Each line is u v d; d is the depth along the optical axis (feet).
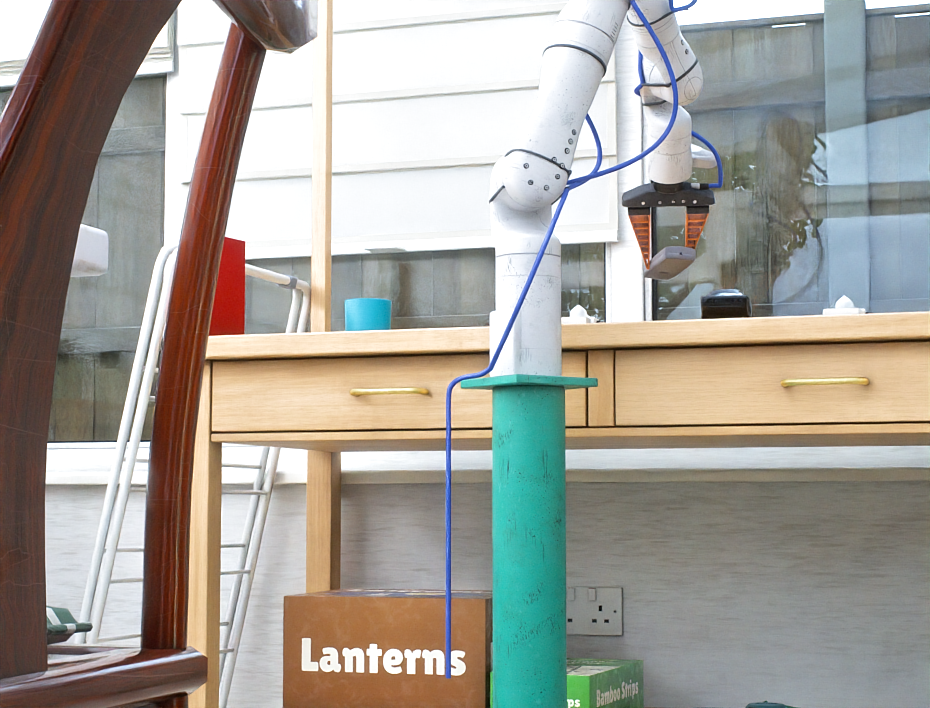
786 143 15.309
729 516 10.267
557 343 8.160
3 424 2.816
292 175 11.766
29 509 2.887
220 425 9.219
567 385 8.077
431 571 10.813
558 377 8.034
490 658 9.268
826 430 8.242
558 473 8.078
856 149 14.918
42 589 2.875
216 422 9.228
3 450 2.819
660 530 10.388
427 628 9.283
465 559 10.751
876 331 8.096
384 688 9.320
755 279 15.309
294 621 9.496
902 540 9.948
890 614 9.933
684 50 9.079
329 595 9.562
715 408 8.406
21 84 2.659
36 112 2.671
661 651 10.323
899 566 9.940
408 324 16.143
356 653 9.381
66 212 2.851
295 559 11.103
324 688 9.415
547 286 8.136
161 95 17.296
